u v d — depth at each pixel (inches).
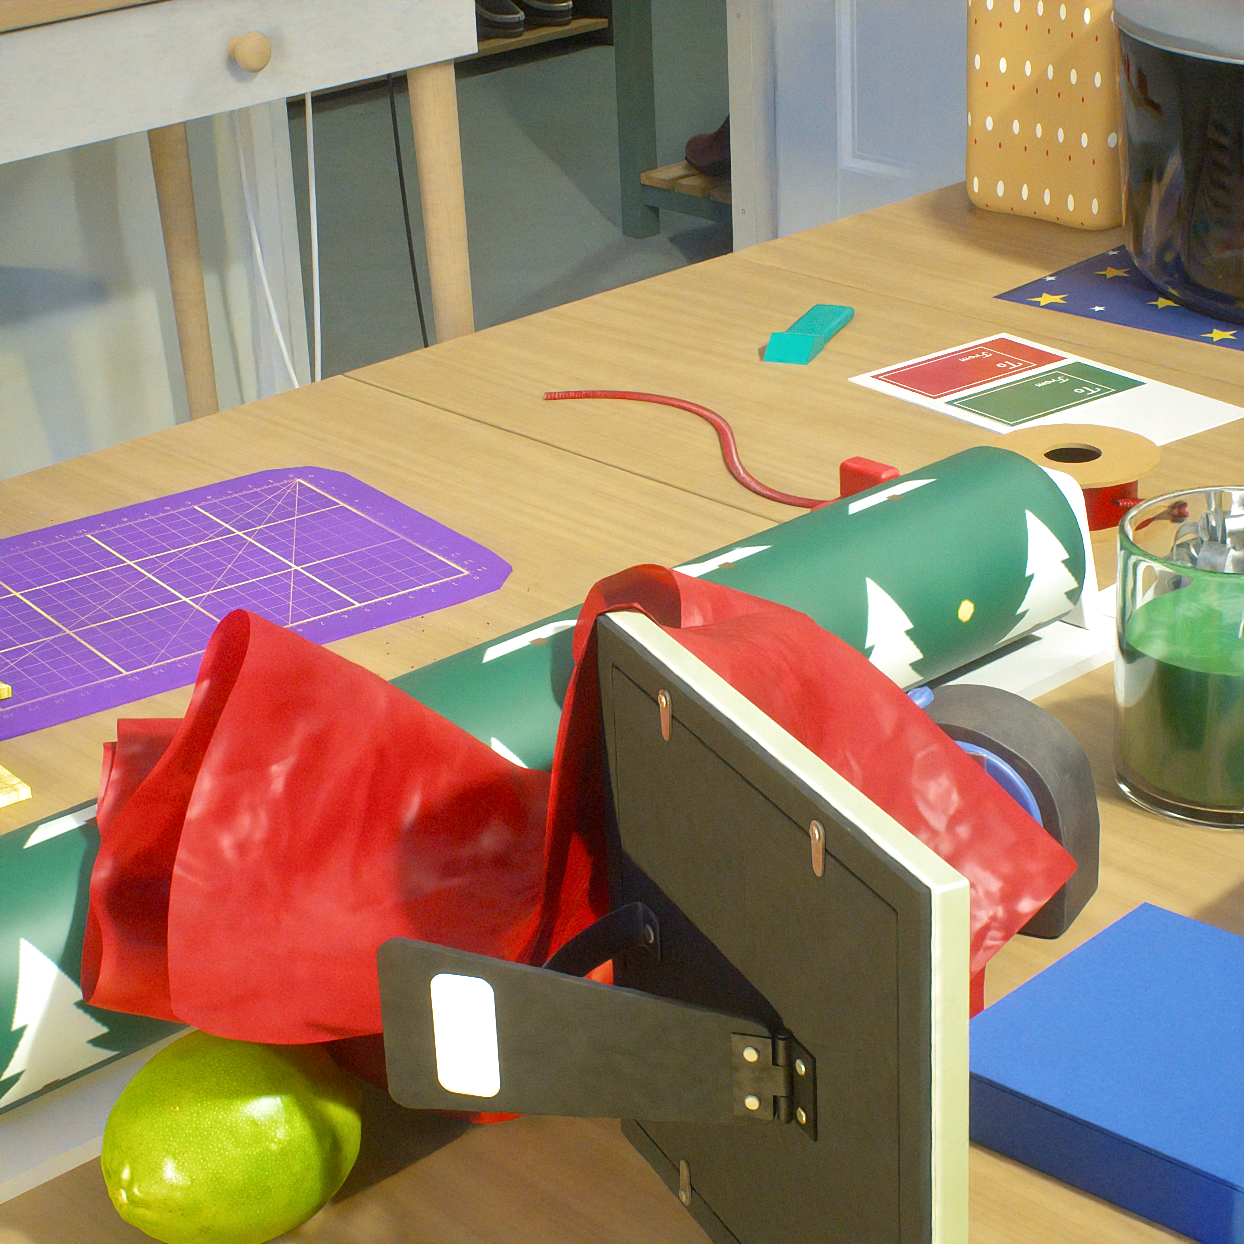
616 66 165.36
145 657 43.34
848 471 44.52
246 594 45.42
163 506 49.12
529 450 51.11
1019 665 41.38
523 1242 29.61
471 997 27.35
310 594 45.31
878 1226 25.61
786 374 54.32
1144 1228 29.37
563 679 35.53
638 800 28.88
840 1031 25.51
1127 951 32.71
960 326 56.53
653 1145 30.50
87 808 32.48
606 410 52.88
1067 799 34.22
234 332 127.30
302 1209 29.12
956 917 23.71
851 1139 25.76
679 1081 27.00
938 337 55.96
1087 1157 29.82
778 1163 27.44
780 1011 26.65
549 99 201.35
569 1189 30.44
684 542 46.84
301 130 196.11
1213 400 51.89
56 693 42.28
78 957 30.88
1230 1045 30.83
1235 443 49.94
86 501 49.74
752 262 61.11
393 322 155.70
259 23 97.42
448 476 50.09
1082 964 32.49
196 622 44.48
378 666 42.89
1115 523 46.45
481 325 154.56
